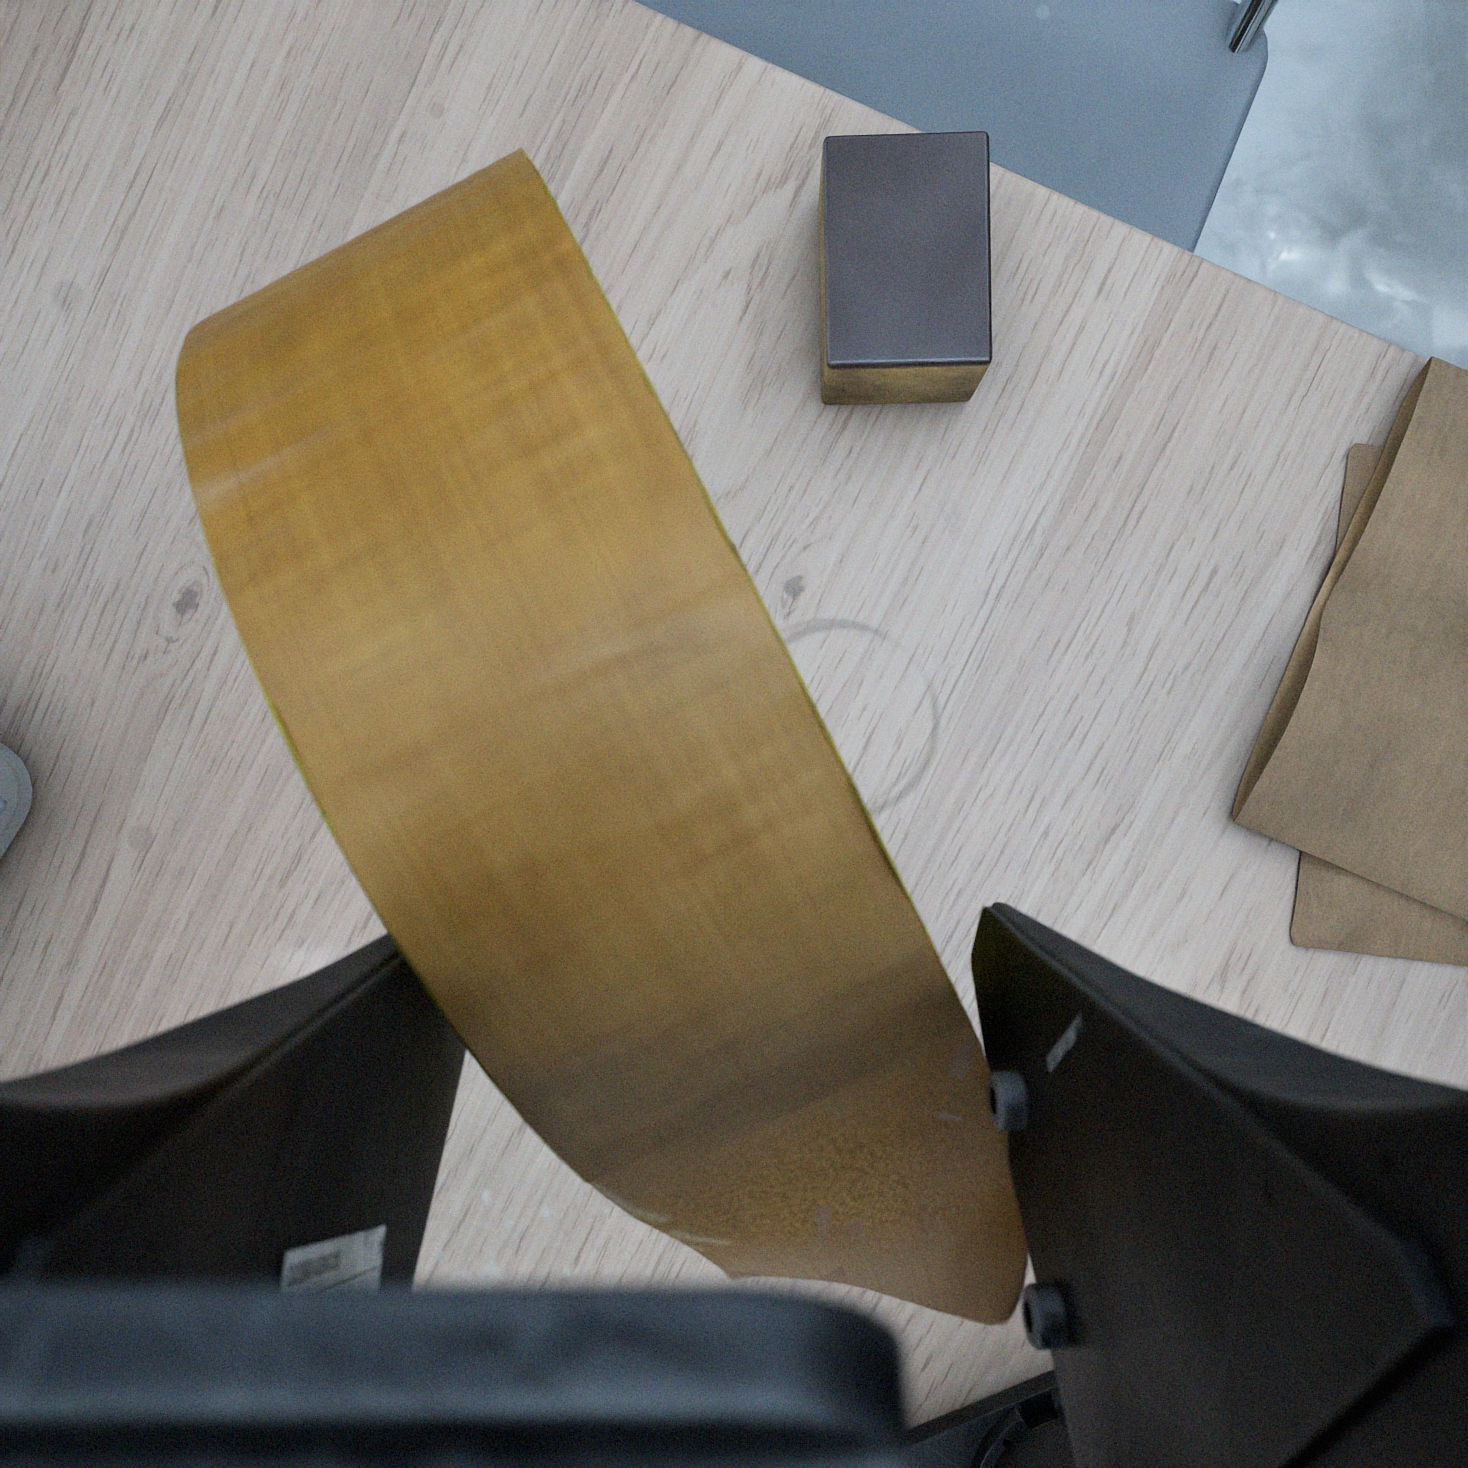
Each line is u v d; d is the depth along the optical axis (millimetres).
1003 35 710
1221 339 422
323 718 114
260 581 117
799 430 426
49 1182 65
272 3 431
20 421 435
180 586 433
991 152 710
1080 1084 114
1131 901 424
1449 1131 61
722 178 427
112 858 435
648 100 427
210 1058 90
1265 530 422
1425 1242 63
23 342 434
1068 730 424
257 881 433
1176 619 423
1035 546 424
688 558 113
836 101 425
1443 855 412
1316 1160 74
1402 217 1147
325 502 118
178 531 433
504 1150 431
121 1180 70
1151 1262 98
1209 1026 99
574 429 115
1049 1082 124
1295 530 422
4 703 435
